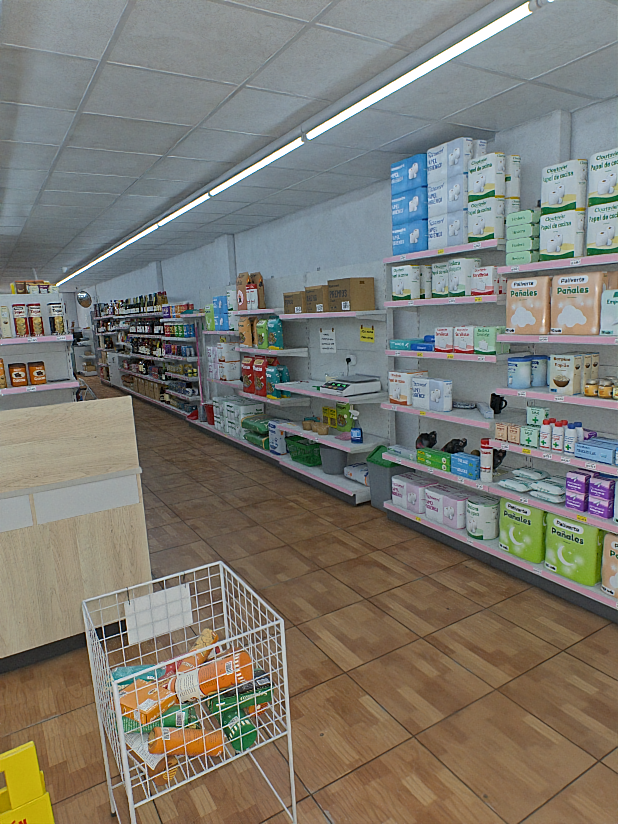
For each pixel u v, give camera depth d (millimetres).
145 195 4552
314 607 2964
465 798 1769
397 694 2265
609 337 2526
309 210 5392
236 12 1855
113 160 3509
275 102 2678
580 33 2118
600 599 2691
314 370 5413
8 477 2410
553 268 2714
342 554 3589
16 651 2521
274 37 2038
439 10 1905
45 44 1999
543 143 3067
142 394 10574
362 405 4800
